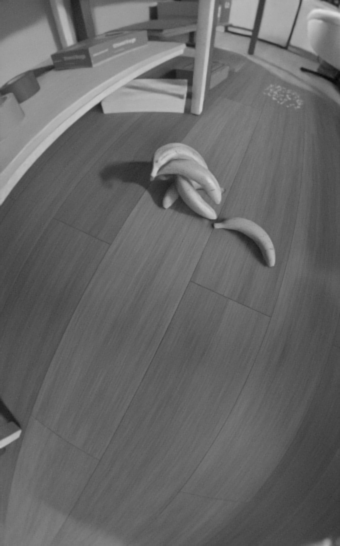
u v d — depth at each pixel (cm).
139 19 52.8
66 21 26.7
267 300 39.1
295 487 24.3
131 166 49.2
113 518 22.2
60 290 39.5
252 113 59.0
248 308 38.6
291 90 71.2
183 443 30.5
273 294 39.5
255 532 18.9
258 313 38.3
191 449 30.1
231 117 57.3
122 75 25.4
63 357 35.4
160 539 19.5
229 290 39.7
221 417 32.2
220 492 25.9
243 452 29.4
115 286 39.9
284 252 42.3
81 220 44.4
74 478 26.2
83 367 34.9
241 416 32.1
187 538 19.7
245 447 29.8
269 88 68.9
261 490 25.3
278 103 63.7
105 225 43.9
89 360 35.4
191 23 47.8
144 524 21.9
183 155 37.3
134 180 47.7
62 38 32.9
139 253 41.9
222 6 49.7
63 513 20.9
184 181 39.0
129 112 57.8
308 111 64.2
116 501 24.6
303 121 60.3
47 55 37.1
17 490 21.4
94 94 23.4
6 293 38.9
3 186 18.5
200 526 21.6
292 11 64.4
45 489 23.6
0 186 18.0
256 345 36.5
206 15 22.5
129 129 54.4
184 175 37.6
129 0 37.2
